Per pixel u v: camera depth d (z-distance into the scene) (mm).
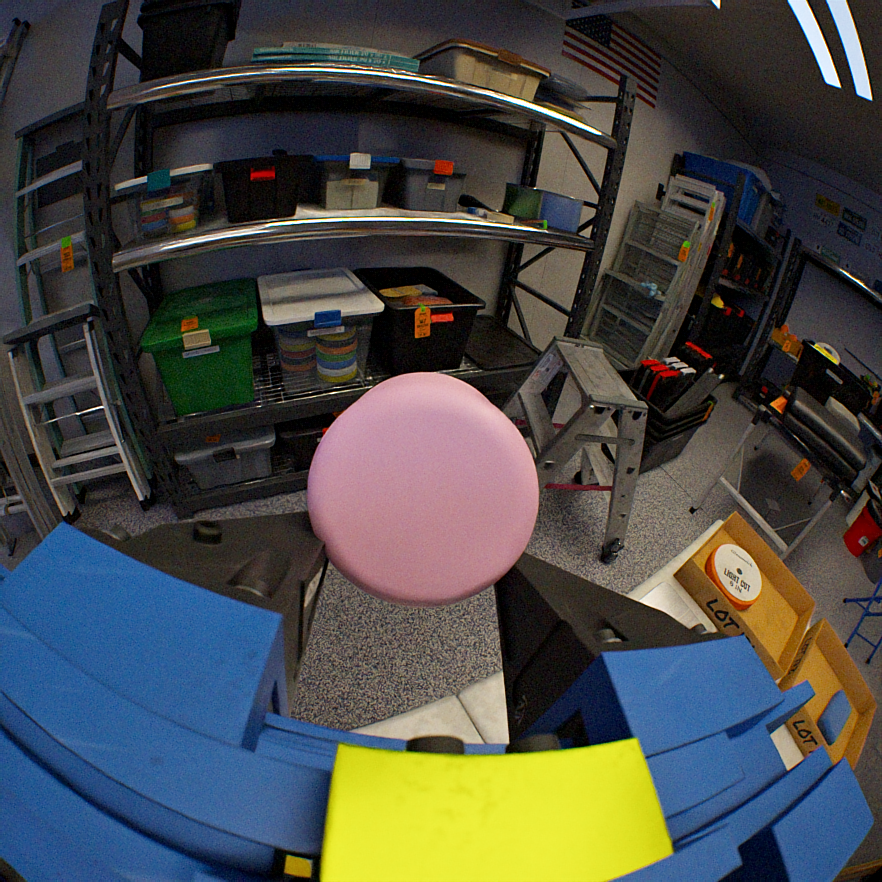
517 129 1458
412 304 1461
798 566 1428
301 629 65
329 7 784
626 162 1859
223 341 1087
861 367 1891
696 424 1874
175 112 819
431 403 78
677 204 1997
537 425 1286
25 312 808
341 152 1312
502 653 84
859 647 868
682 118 1712
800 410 1106
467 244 1874
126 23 399
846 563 1399
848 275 1538
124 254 726
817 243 1818
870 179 975
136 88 436
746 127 1905
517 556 82
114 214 985
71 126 596
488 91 858
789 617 485
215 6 392
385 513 79
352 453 78
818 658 385
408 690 1010
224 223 927
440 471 79
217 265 1388
